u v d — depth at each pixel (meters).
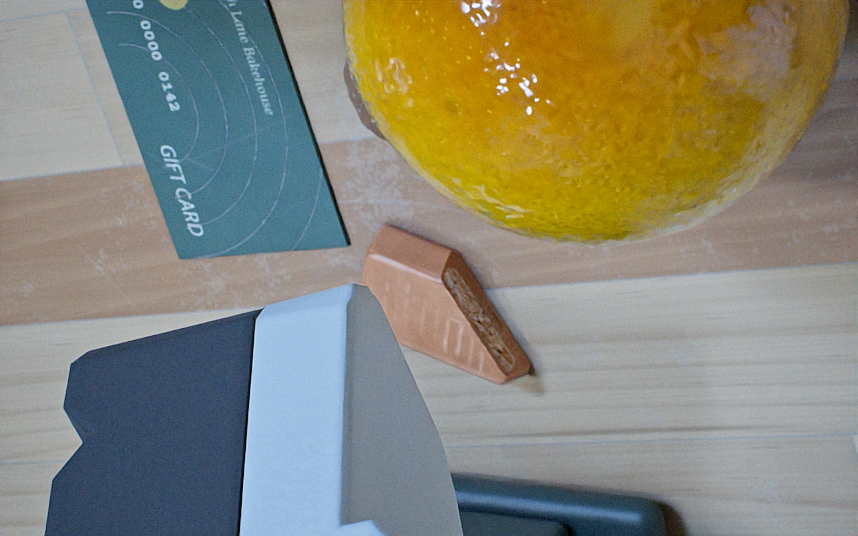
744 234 0.575
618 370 0.610
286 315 0.120
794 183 0.563
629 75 0.460
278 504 0.111
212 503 0.112
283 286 0.651
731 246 0.578
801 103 0.482
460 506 0.639
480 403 0.636
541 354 0.620
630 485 0.624
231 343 0.120
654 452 0.616
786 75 0.473
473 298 0.616
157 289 0.673
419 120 0.482
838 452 0.590
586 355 0.613
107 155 0.660
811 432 0.591
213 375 0.118
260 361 0.118
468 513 0.634
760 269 0.577
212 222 0.651
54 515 0.115
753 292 0.581
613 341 0.607
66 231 0.680
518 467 0.640
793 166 0.561
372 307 0.123
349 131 0.617
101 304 0.686
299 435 0.113
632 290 0.597
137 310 0.681
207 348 0.120
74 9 0.643
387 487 0.117
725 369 0.595
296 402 0.115
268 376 0.117
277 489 0.111
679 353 0.599
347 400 0.114
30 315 0.702
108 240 0.674
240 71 0.624
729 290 0.584
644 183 0.475
